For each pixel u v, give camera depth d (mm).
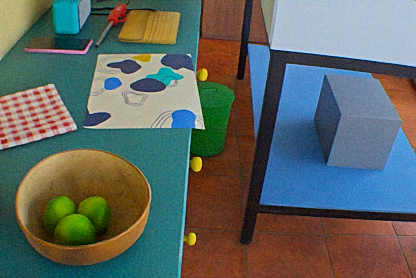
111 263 509
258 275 1540
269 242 1672
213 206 1816
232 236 1687
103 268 502
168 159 678
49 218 506
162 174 648
